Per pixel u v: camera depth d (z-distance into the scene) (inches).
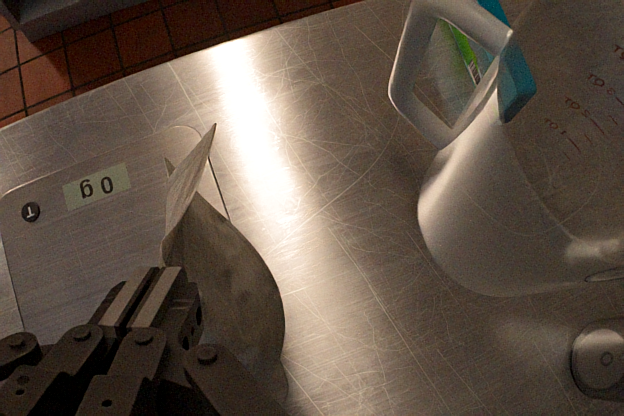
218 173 19.36
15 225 18.00
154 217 18.24
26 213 18.00
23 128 19.51
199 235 9.97
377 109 20.06
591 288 18.90
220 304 8.92
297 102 20.02
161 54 58.73
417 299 18.65
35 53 58.48
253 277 11.80
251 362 10.93
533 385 18.11
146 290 6.71
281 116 19.89
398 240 19.06
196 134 18.90
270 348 12.34
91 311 17.49
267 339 11.91
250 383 4.92
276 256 18.81
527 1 21.40
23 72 57.93
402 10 21.02
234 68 20.24
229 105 19.92
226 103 19.93
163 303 6.33
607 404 17.99
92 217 18.17
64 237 17.98
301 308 18.47
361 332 18.36
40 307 17.44
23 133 19.47
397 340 18.34
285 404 17.77
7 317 17.99
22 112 56.87
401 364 18.17
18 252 17.81
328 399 17.85
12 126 19.52
